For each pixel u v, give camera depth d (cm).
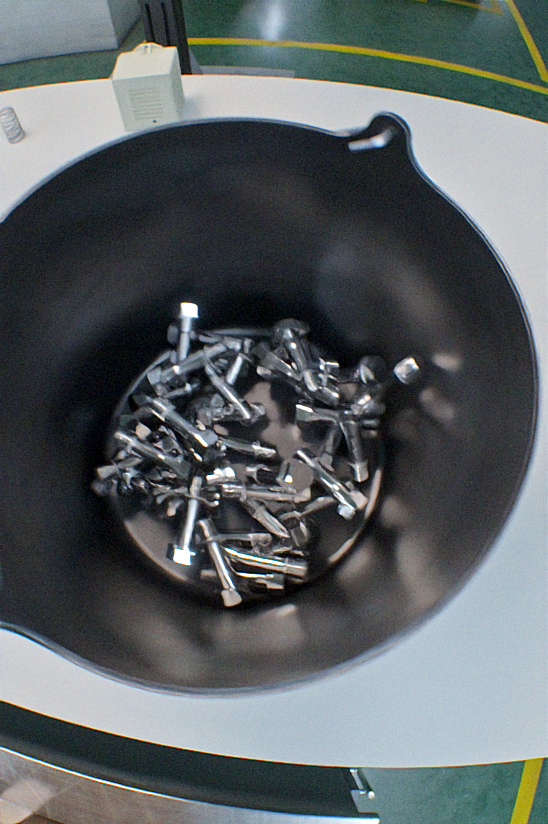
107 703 39.9
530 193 58.0
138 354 47.9
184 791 51.1
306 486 40.4
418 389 39.7
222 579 39.1
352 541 44.1
